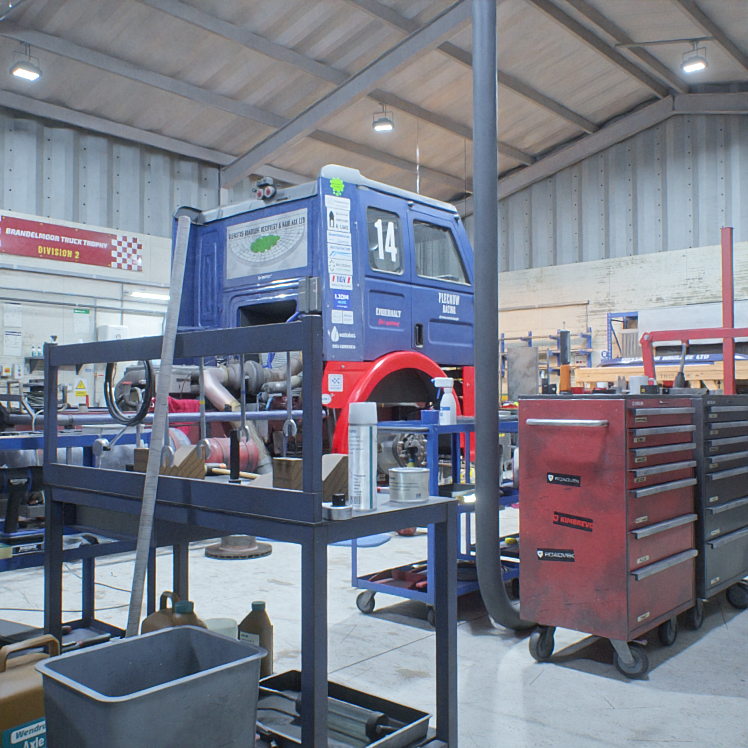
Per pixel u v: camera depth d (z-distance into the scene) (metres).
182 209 7.520
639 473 2.747
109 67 8.781
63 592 4.053
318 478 1.591
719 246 11.420
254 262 7.058
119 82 9.368
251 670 1.520
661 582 2.936
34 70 8.078
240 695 1.501
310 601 1.582
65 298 9.732
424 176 13.031
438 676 1.922
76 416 4.400
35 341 9.438
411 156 12.662
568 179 13.168
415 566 3.910
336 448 6.045
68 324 9.752
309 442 1.585
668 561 2.931
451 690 1.911
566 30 9.665
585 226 12.884
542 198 13.478
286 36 9.079
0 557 2.335
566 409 2.877
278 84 9.968
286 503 1.628
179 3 8.127
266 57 9.380
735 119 11.342
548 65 10.694
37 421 4.393
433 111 11.343
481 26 3.201
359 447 1.741
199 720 1.432
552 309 13.215
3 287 9.115
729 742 2.271
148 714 1.352
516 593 3.892
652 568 2.816
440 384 3.538
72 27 8.303
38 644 1.959
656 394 2.941
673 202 11.921
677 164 11.920
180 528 2.074
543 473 2.935
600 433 2.786
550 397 2.922
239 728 1.502
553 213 13.354
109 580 4.317
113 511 2.216
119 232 10.303
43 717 1.854
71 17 8.125
